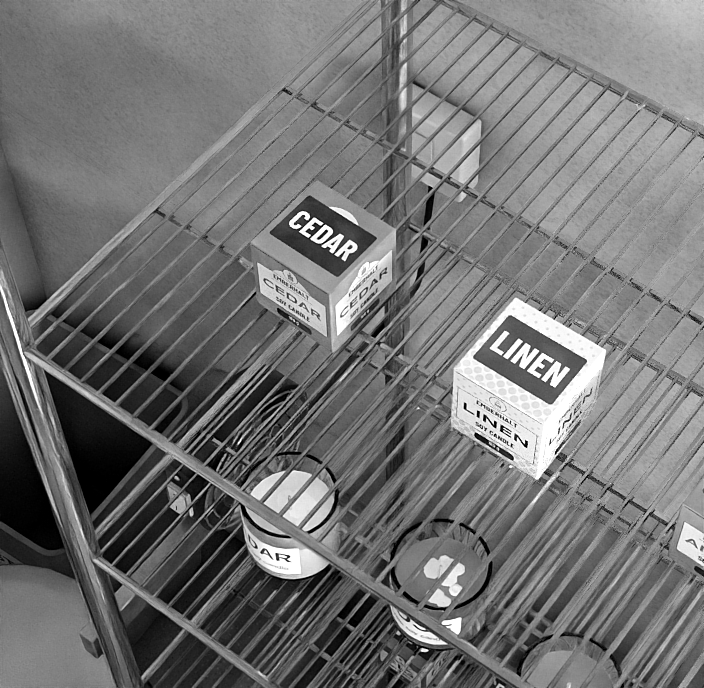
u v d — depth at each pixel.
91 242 2.167
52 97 1.946
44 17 1.822
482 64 1.393
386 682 2.445
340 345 1.019
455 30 1.384
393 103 1.304
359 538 1.263
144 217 1.082
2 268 0.960
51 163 2.075
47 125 2.007
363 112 1.556
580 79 1.327
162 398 2.251
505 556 2.032
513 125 1.424
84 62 1.836
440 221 1.602
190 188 1.884
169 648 1.513
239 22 1.583
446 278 1.668
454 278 1.658
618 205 1.409
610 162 1.376
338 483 0.966
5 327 1.000
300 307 1.004
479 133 1.448
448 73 1.431
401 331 1.563
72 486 1.169
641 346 1.533
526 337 0.947
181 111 1.774
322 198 1.007
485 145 1.470
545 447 0.941
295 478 1.233
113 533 2.200
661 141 1.110
